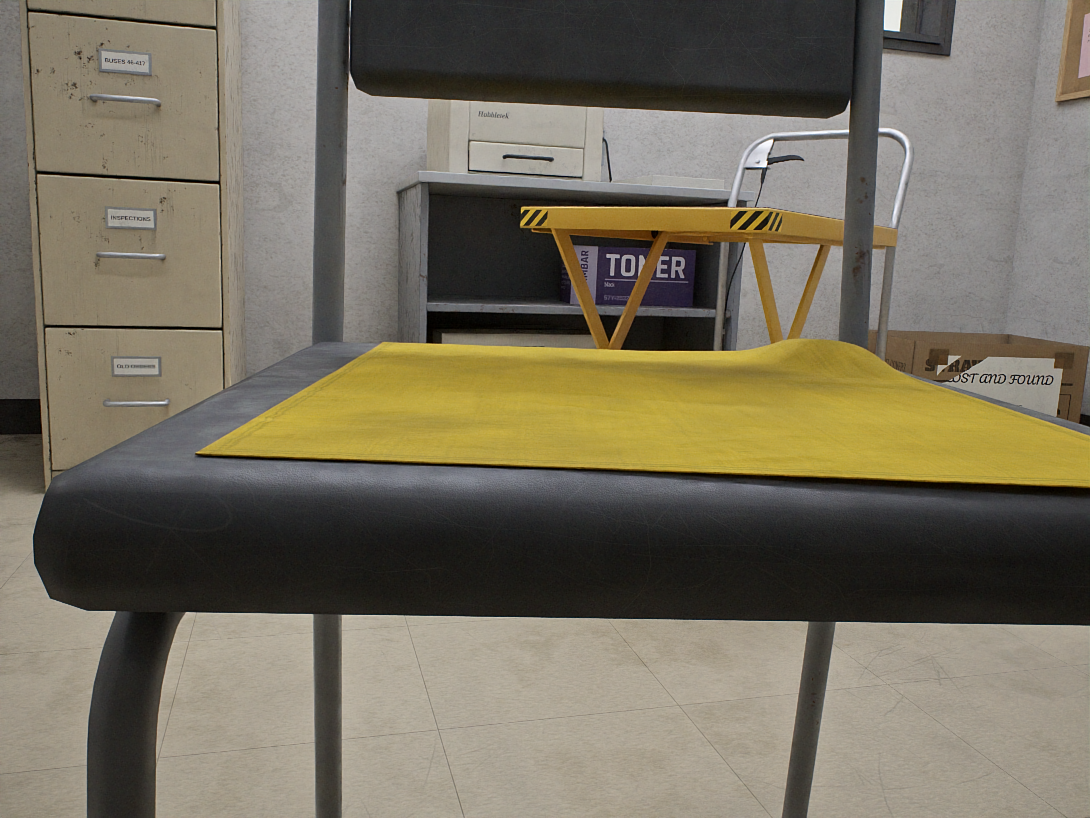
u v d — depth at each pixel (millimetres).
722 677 1231
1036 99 3202
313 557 261
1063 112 3090
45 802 903
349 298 2715
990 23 3120
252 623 1345
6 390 2515
